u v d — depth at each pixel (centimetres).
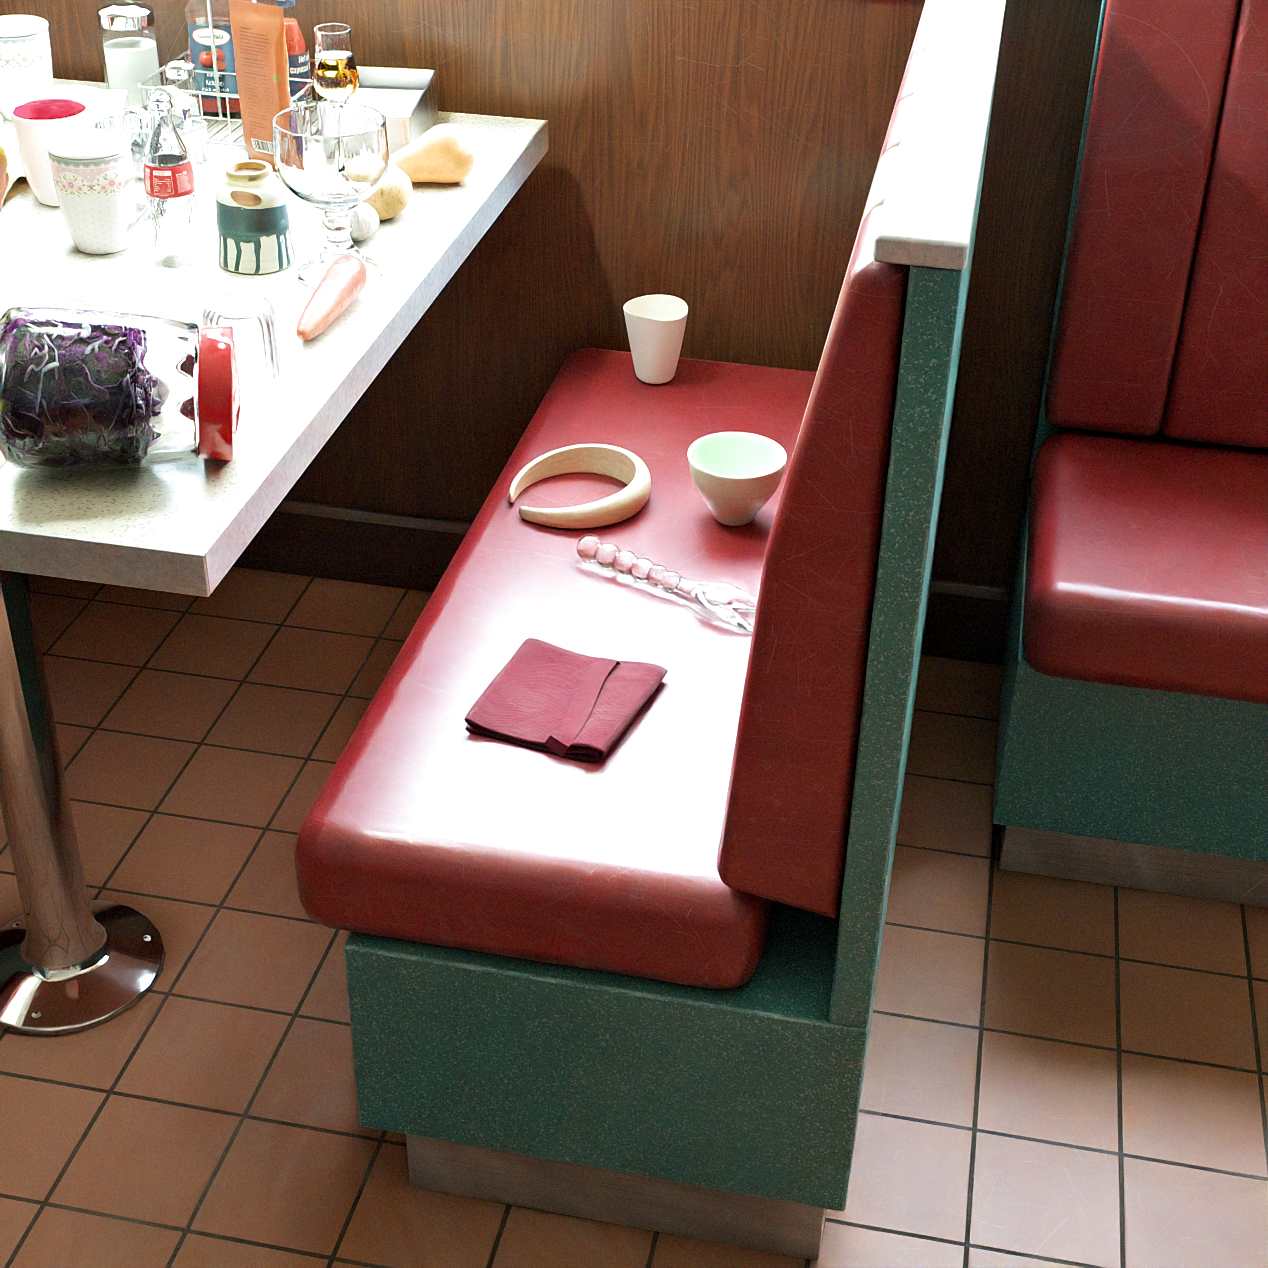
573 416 231.8
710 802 167.2
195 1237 181.8
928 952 218.1
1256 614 196.7
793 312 247.8
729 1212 179.7
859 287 124.3
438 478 273.4
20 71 226.9
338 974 213.0
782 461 207.7
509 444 267.8
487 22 235.0
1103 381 225.1
